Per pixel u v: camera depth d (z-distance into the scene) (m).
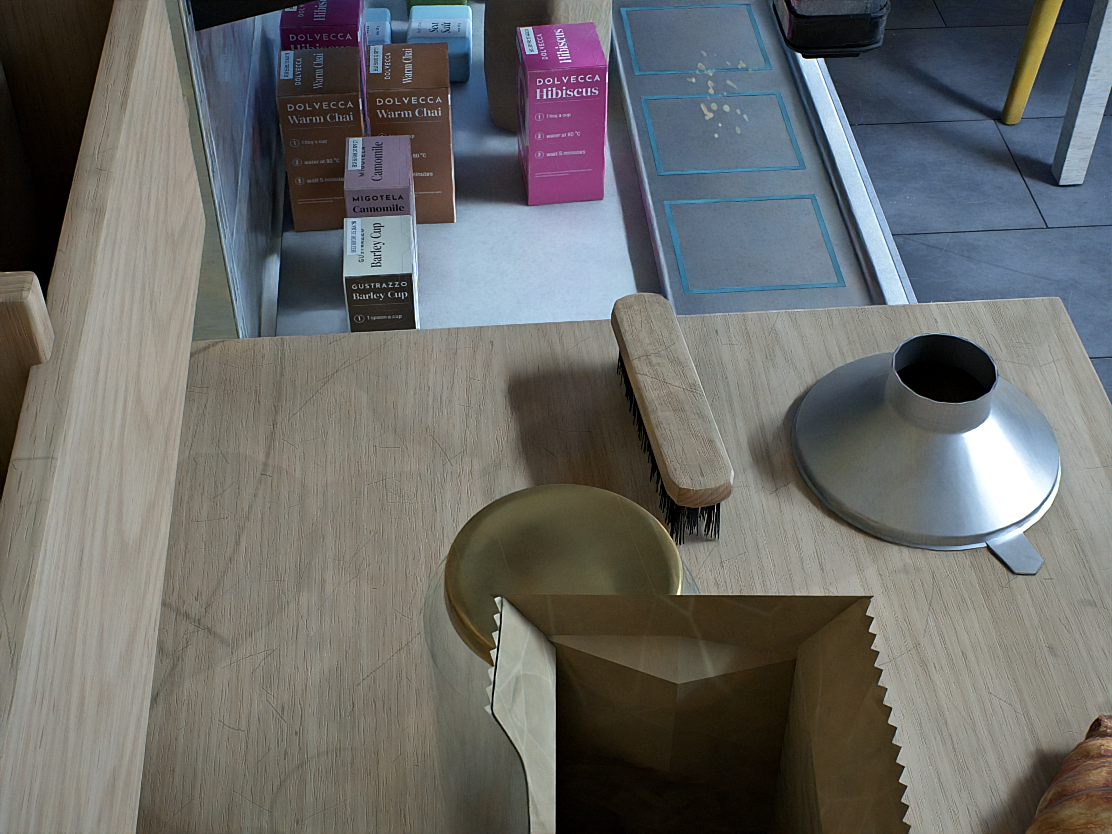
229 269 0.970
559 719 0.486
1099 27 2.308
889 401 0.808
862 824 0.406
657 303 0.848
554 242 1.267
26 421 0.357
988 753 0.705
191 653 0.743
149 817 0.680
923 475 0.792
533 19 1.286
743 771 0.507
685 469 0.760
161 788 0.690
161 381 0.478
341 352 0.893
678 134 1.369
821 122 1.359
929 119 2.649
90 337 0.386
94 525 0.379
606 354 0.893
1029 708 0.722
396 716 0.718
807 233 1.271
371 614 0.760
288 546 0.790
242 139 1.113
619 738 0.484
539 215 1.293
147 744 0.706
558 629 0.455
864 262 1.238
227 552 0.787
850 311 0.920
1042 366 0.887
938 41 2.827
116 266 0.421
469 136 1.373
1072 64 2.777
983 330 0.909
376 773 0.696
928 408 0.785
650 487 0.820
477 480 0.823
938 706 0.723
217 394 0.868
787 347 0.898
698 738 0.481
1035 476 0.806
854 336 0.904
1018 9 2.910
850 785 0.417
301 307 1.210
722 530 0.799
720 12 1.516
